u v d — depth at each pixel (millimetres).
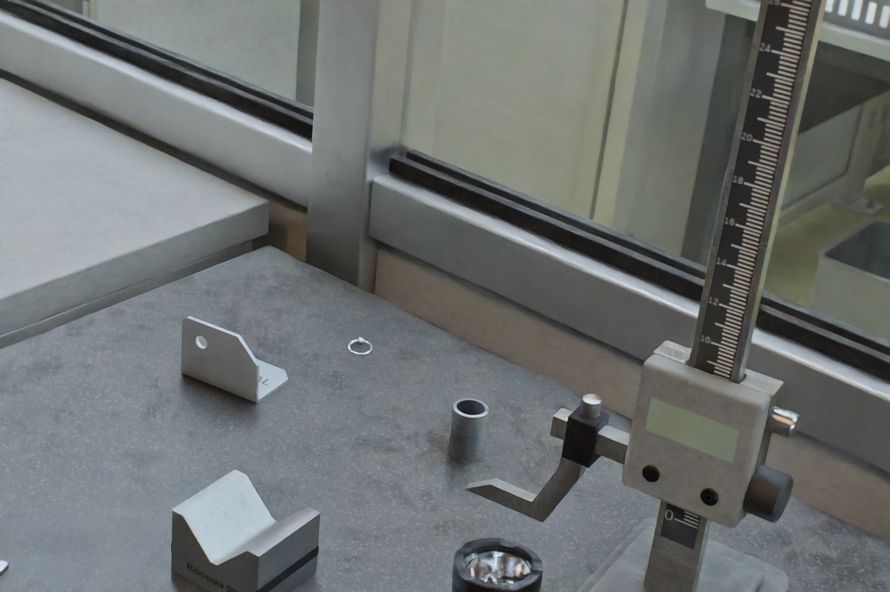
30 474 857
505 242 1050
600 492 898
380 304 1084
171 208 1148
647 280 1005
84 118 1293
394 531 843
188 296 1066
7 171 1179
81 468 867
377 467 898
